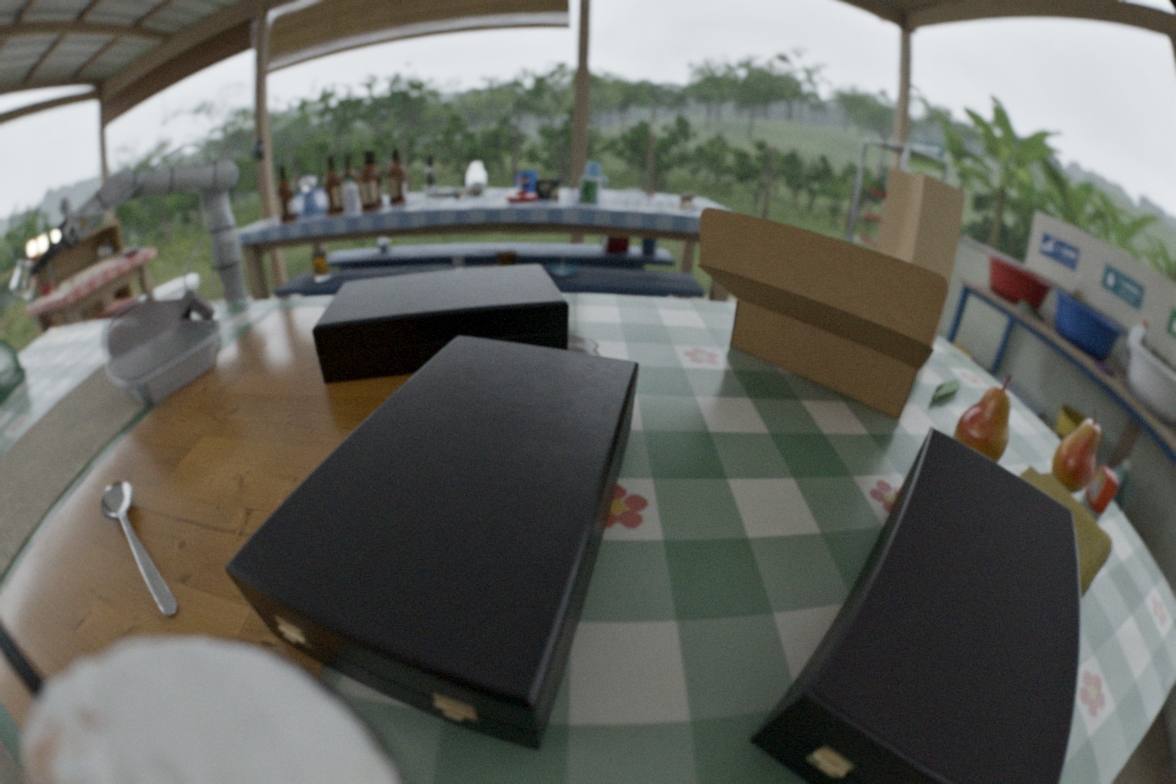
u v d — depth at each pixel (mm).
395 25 1998
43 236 1550
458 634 151
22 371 448
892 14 1696
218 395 407
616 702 186
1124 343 751
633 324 591
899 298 275
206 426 357
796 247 323
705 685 192
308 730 52
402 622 152
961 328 1910
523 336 464
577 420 276
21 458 253
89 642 138
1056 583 135
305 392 418
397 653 141
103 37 1125
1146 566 149
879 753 102
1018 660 108
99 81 1614
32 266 398
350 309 437
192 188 779
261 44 1906
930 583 160
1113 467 807
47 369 473
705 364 498
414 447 245
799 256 325
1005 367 1563
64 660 115
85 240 2154
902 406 398
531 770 155
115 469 283
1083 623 149
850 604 180
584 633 221
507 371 326
